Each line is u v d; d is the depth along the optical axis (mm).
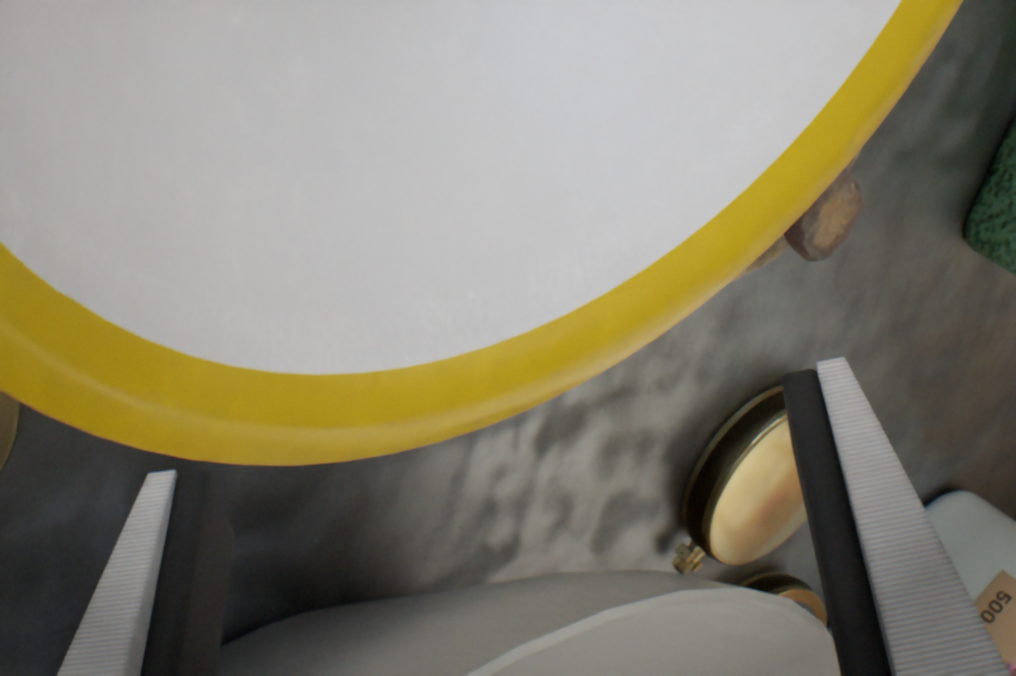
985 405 480
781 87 288
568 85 281
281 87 257
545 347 264
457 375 255
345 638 279
